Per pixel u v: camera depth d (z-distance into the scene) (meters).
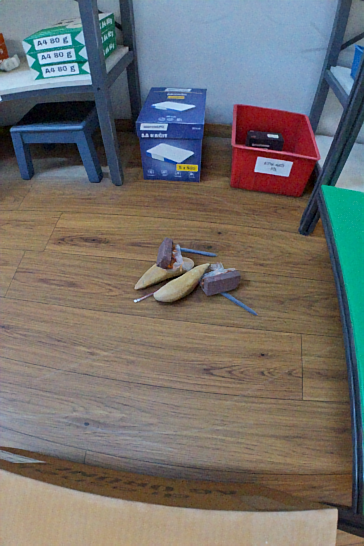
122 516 0.270
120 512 0.273
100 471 0.542
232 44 0.945
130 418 0.713
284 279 0.918
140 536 0.259
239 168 1.042
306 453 0.658
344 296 0.642
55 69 0.772
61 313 0.862
